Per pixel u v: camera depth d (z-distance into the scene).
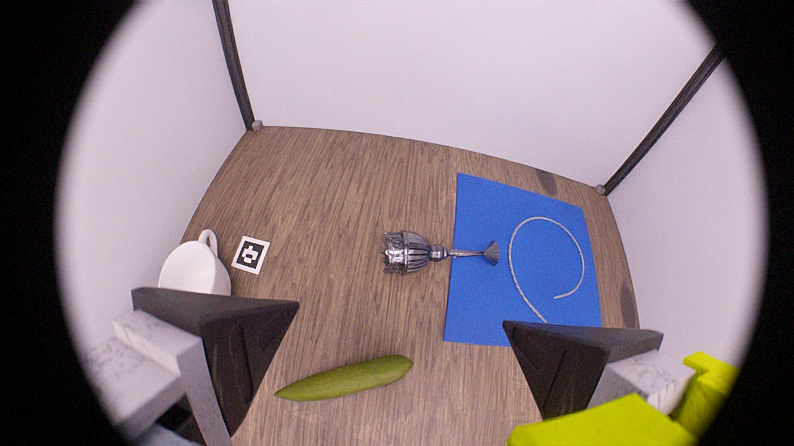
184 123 0.270
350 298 0.324
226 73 0.329
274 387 0.245
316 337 0.290
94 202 0.136
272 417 0.222
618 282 0.394
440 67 0.358
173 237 0.294
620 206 0.468
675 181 0.301
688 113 0.250
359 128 0.484
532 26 0.266
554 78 0.332
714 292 0.195
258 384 0.054
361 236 0.374
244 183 0.393
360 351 0.291
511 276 0.368
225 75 0.329
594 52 0.267
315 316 0.304
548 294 0.359
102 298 0.148
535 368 0.066
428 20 0.288
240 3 0.236
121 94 0.138
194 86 0.263
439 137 0.487
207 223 0.341
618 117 0.353
